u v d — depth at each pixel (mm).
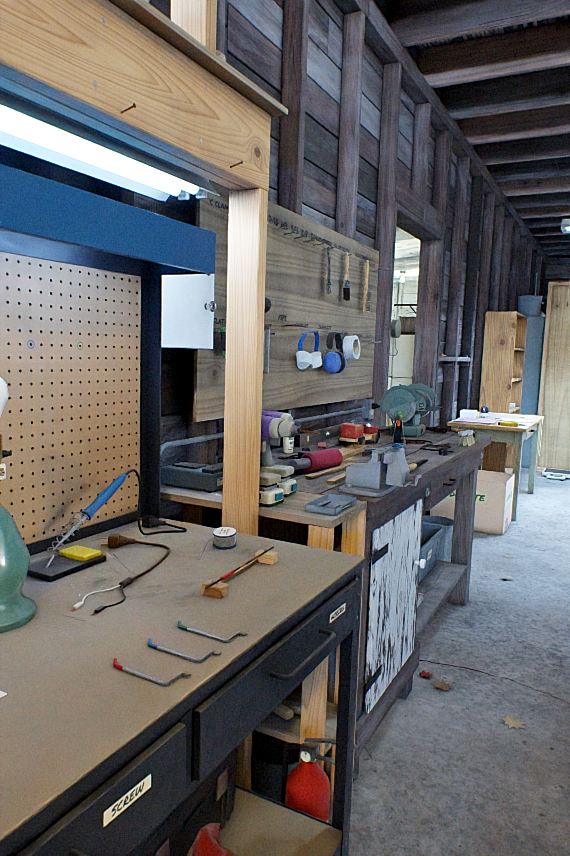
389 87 3573
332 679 1883
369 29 3191
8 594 939
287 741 1660
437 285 4670
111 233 1133
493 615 3212
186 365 2197
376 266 3439
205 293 1900
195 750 809
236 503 1593
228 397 1575
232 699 868
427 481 2213
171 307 1763
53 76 936
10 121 1110
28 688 775
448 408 5426
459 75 3983
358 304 3255
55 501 1307
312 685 1586
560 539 4613
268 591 1113
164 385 2100
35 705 740
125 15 1053
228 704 859
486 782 1948
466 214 5674
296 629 1047
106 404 1415
